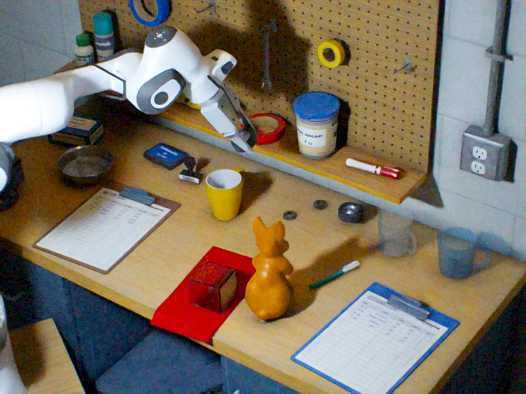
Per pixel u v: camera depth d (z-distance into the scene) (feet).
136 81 7.525
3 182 7.019
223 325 8.106
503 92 7.964
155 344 10.008
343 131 8.967
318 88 8.892
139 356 9.888
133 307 8.418
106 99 10.674
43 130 7.197
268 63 8.904
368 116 8.730
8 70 11.378
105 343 9.597
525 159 8.144
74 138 9.999
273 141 9.053
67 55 10.687
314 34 8.634
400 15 8.065
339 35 8.492
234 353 7.943
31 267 9.047
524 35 7.630
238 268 8.616
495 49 7.726
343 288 8.407
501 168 8.150
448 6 7.873
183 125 10.202
